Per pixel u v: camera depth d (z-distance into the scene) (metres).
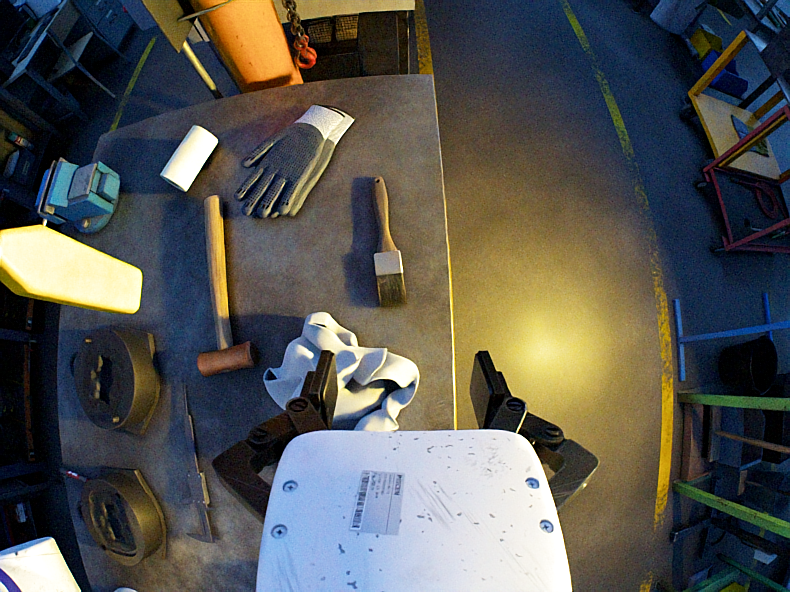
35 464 1.200
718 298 1.361
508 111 1.591
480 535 0.084
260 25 0.589
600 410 1.302
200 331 0.539
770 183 1.286
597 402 1.309
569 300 1.399
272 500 0.098
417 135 0.592
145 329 0.544
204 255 0.565
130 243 0.579
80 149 1.725
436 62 1.672
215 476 0.490
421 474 0.108
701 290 1.375
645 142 1.544
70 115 1.636
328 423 0.168
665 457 1.231
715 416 1.129
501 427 0.140
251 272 0.555
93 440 0.504
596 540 1.177
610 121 1.572
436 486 0.102
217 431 0.506
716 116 1.357
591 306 1.390
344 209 0.569
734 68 1.354
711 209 1.456
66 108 1.687
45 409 1.378
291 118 0.612
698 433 1.206
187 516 0.475
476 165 1.534
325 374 0.172
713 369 1.294
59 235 0.239
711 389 1.260
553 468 0.135
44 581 0.243
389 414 0.442
